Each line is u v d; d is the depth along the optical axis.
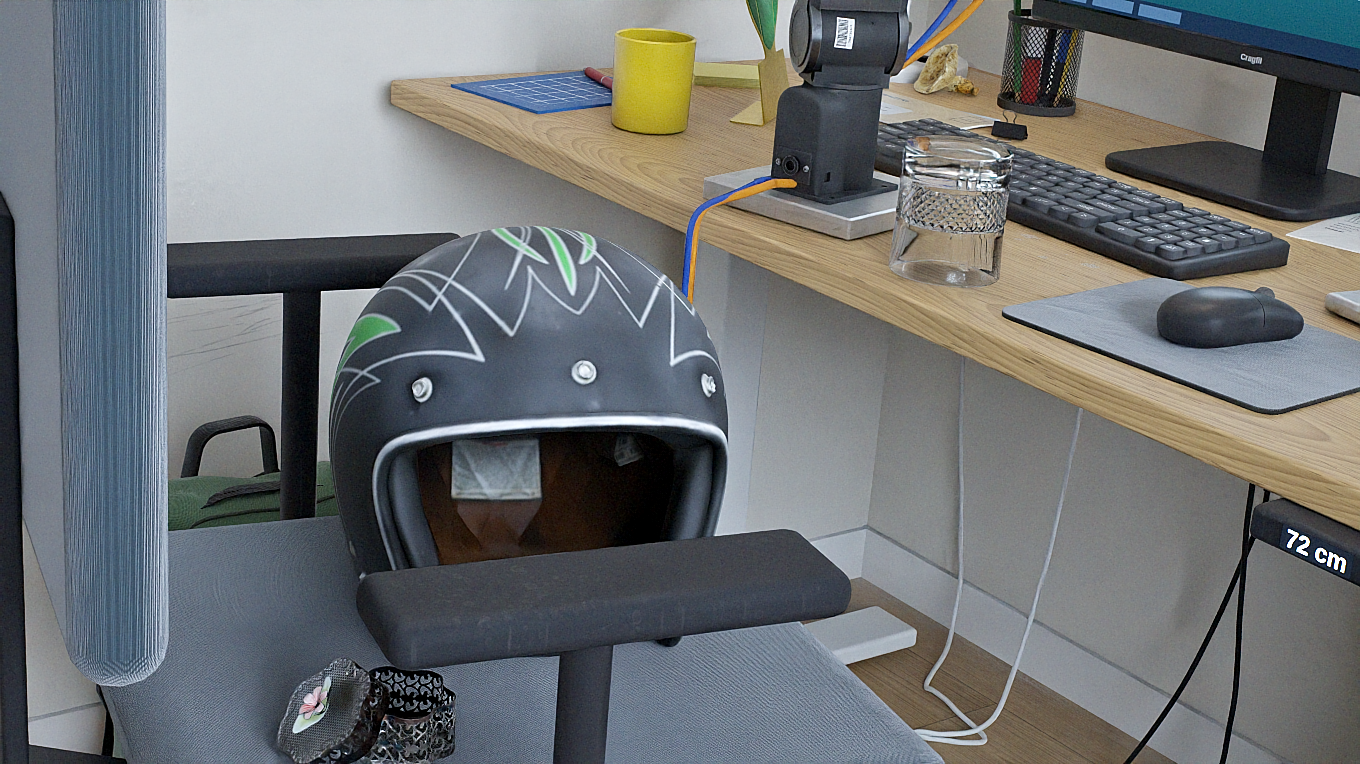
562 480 1.399
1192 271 1.556
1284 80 1.904
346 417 1.235
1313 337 1.428
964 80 2.185
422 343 1.192
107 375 0.943
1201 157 1.928
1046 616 2.466
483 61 2.146
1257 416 1.271
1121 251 1.587
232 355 2.080
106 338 0.937
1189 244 1.578
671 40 1.920
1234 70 2.132
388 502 1.210
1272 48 1.810
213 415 2.089
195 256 1.442
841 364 2.595
